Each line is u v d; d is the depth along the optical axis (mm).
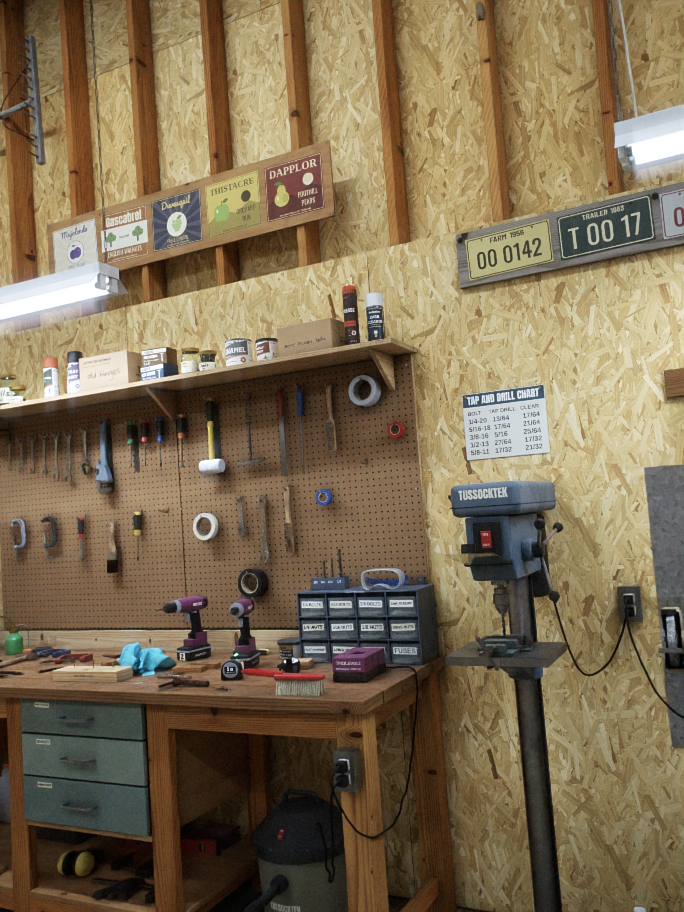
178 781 2806
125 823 2718
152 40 3835
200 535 3366
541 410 2816
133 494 3598
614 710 2683
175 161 3754
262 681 2695
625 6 2871
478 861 2874
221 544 3379
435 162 3175
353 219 3330
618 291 2715
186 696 2583
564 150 2951
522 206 3014
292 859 2610
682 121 2060
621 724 2672
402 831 3006
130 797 2712
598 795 2699
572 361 2776
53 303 3139
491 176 2937
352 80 3350
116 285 3022
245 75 3591
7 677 3143
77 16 3991
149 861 3039
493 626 2873
